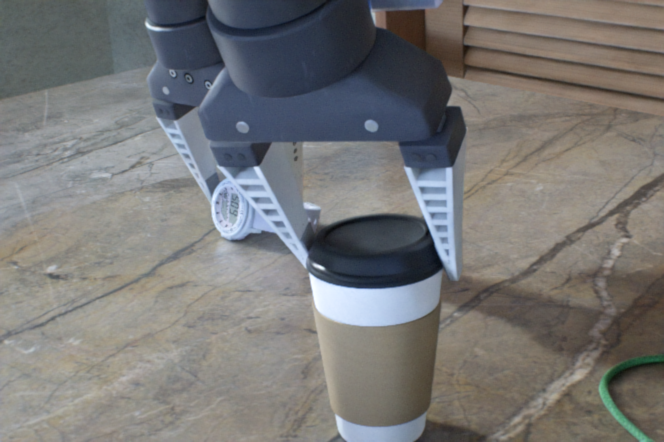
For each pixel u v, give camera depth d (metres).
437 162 0.489
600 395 0.618
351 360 0.552
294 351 0.683
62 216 0.920
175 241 0.858
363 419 0.565
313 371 0.658
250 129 0.502
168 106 0.825
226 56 0.466
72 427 0.613
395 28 1.530
